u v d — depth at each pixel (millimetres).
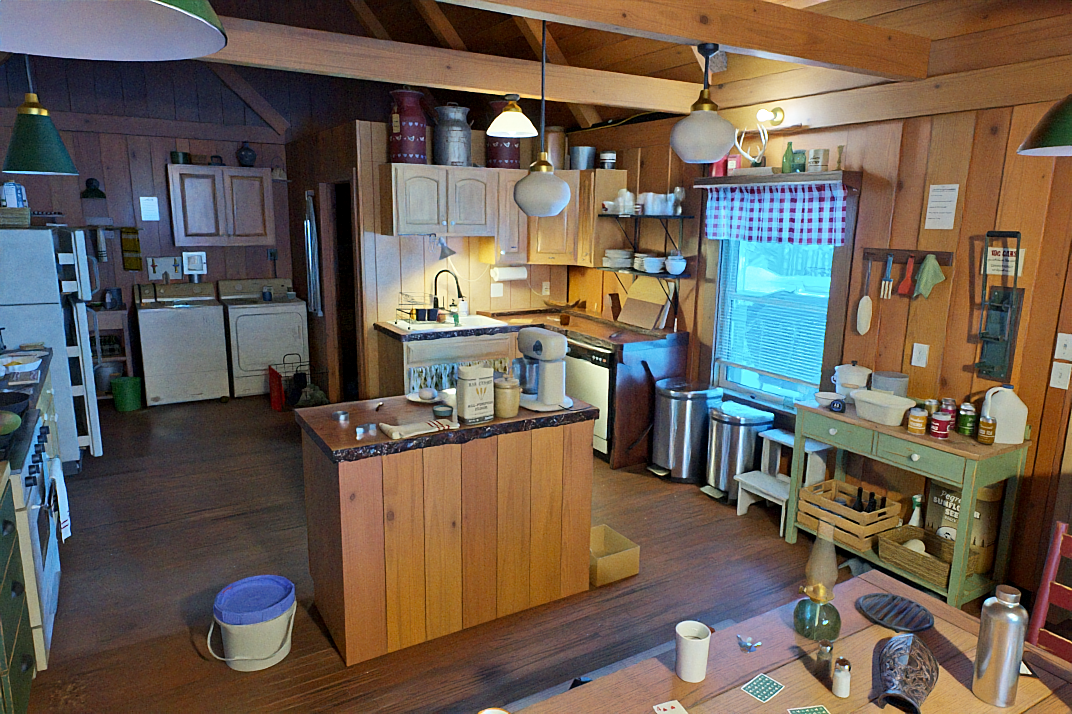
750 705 1575
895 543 3460
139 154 6753
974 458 3080
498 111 5630
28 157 2943
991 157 3349
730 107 4657
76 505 4387
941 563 3272
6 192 4773
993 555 3449
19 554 2590
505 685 2778
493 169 5607
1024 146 1532
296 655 2948
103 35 694
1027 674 1698
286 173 7465
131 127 6658
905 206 3722
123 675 2819
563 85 4228
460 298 5998
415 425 2957
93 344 6505
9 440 2809
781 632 1848
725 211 4697
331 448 2690
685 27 2719
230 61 3329
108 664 2885
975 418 3308
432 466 2911
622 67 5310
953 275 3531
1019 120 3221
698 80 4857
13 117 6213
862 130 3892
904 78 3505
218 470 4985
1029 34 3160
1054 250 3164
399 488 2852
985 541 3394
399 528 2885
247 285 7217
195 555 3776
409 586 2959
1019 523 3392
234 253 7331
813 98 4081
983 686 1599
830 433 3668
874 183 3839
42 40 688
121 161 6691
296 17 7233
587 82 4309
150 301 6748
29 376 3728
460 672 2852
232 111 7088
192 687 2751
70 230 4703
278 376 6336
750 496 4388
